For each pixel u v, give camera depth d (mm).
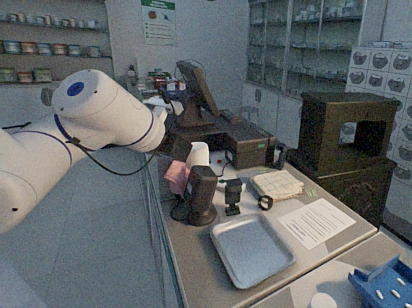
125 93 457
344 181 1210
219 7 3726
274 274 539
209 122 1230
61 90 409
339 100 1130
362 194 1308
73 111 388
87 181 2413
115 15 3061
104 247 1681
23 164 322
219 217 728
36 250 1614
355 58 2143
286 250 614
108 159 2874
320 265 613
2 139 317
